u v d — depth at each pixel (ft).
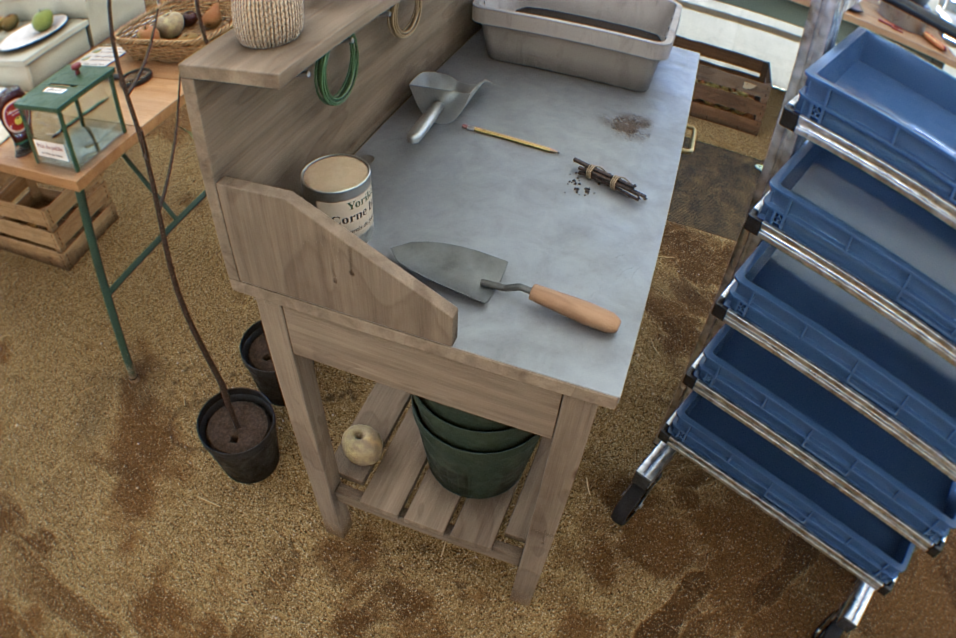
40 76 4.605
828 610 4.311
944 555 4.524
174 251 6.840
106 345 5.913
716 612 4.377
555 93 4.008
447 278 2.807
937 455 2.755
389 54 3.468
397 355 2.869
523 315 2.710
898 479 3.354
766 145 8.797
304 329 2.993
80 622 4.063
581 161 3.363
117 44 5.026
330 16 2.286
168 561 4.511
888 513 3.183
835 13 2.539
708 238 7.236
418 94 3.587
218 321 6.169
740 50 10.095
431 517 4.113
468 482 4.001
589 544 4.784
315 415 3.648
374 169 3.372
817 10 2.575
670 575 4.599
